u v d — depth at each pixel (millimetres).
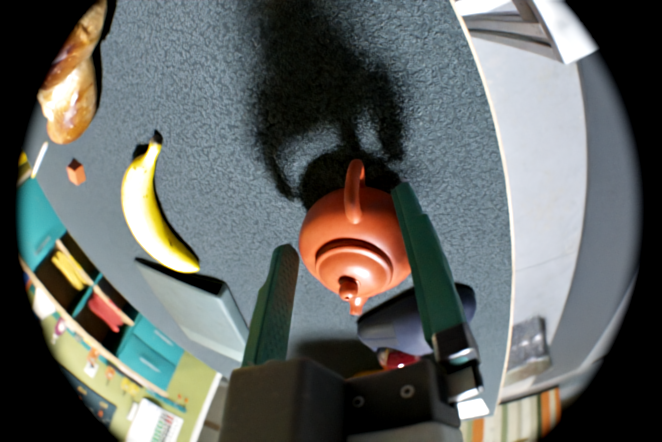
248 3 136
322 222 167
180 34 152
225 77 171
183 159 220
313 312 318
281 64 160
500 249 213
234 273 303
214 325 364
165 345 1543
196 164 221
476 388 68
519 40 210
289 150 198
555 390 2351
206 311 339
